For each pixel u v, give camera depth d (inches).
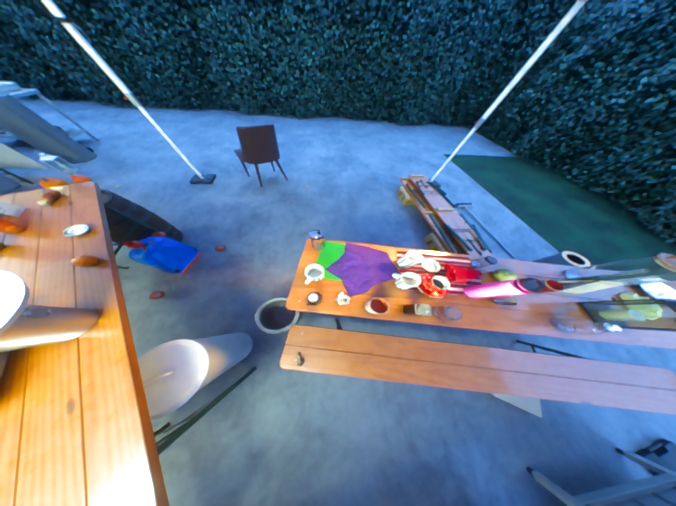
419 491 31.90
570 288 30.53
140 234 50.29
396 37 118.31
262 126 63.73
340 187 96.27
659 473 32.58
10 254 26.50
